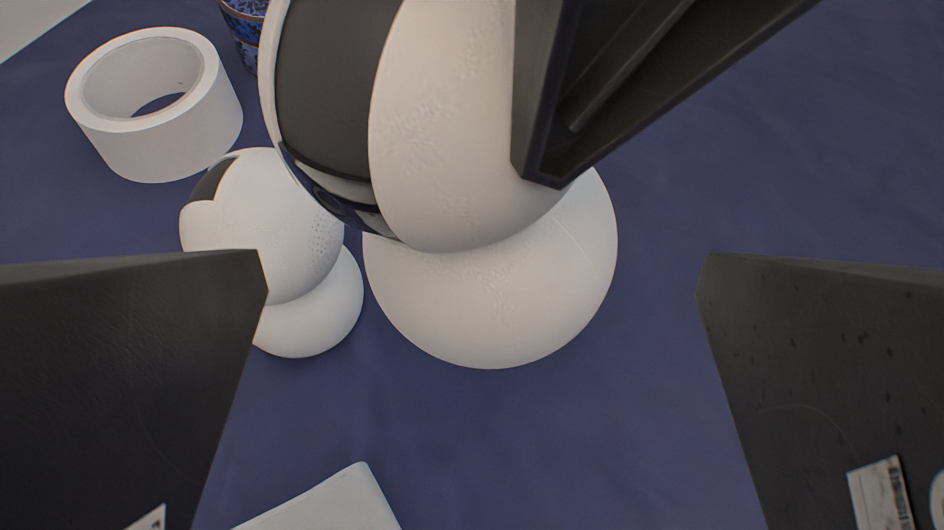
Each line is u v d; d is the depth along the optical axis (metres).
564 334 0.194
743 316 0.110
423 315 0.186
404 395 0.385
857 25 0.523
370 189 0.138
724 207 0.440
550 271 0.179
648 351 0.390
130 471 0.083
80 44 0.569
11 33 0.557
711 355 0.386
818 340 0.085
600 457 0.359
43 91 0.541
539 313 0.183
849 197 0.438
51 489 0.068
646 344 0.392
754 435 0.105
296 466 0.367
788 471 0.093
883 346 0.072
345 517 0.318
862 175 0.447
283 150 0.148
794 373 0.092
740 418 0.111
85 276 0.073
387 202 0.139
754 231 0.429
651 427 0.366
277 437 0.376
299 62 0.136
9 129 0.520
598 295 0.195
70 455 0.071
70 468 0.071
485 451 0.365
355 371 0.395
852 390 0.078
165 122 0.444
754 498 0.344
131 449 0.083
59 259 0.451
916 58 0.500
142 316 0.085
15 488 0.062
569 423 0.370
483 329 0.183
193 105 0.450
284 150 0.147
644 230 0.434
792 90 0.491
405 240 0.150
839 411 0.080
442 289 0.180
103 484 0.077
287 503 0.320
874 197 0.437
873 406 0.073
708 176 0.454
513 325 0.183
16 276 0.068
